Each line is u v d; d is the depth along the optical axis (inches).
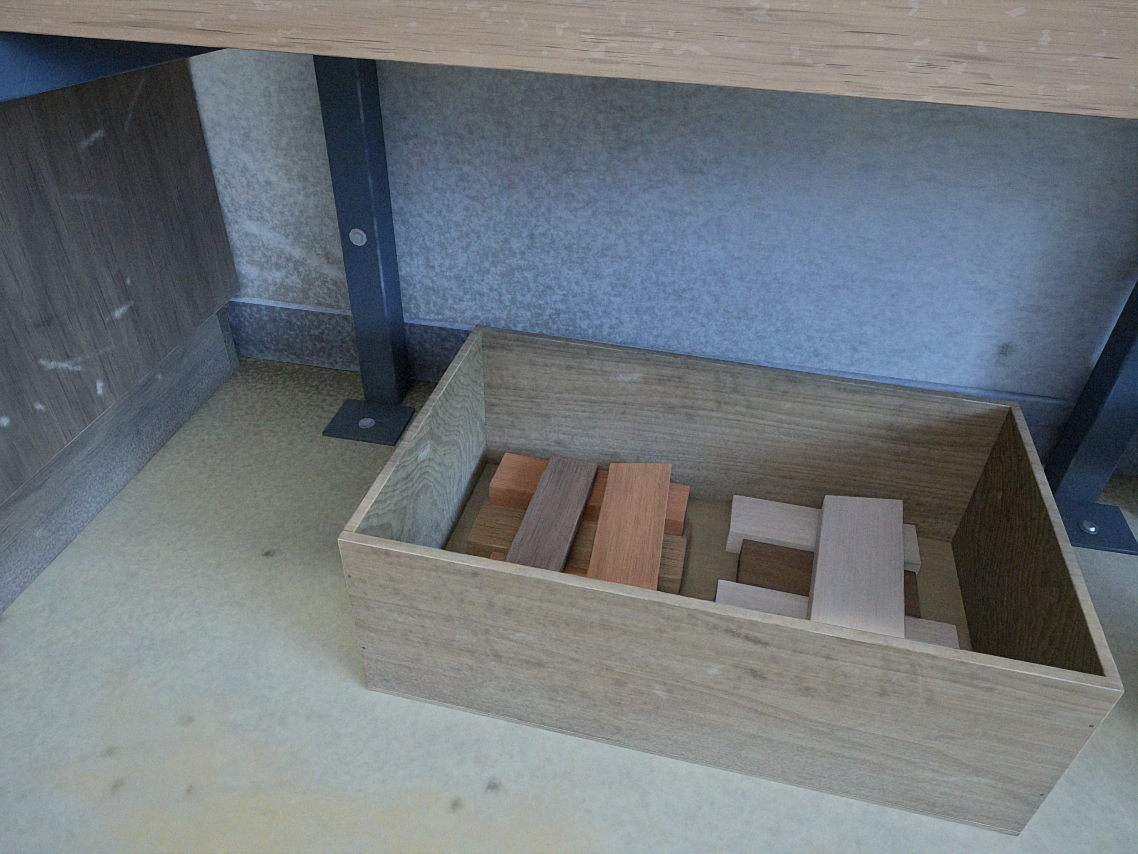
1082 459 30.29
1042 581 21.32
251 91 30.83
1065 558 20.32
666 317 33.09
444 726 23.13
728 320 32.62
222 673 24.34
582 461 29.23
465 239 32.77
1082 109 11.15
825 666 18.88
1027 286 29.48
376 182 29.73
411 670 22.87
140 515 29.62
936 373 32.22
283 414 34.76
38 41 14.67
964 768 19.89
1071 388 31.48
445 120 30.04
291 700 23.67
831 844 20.74
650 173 29.72
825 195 28.97
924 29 10.95
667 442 29.55
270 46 12.81
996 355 31.28
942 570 28.21
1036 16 10.62
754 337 32.85
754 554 27.04
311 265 34.92
